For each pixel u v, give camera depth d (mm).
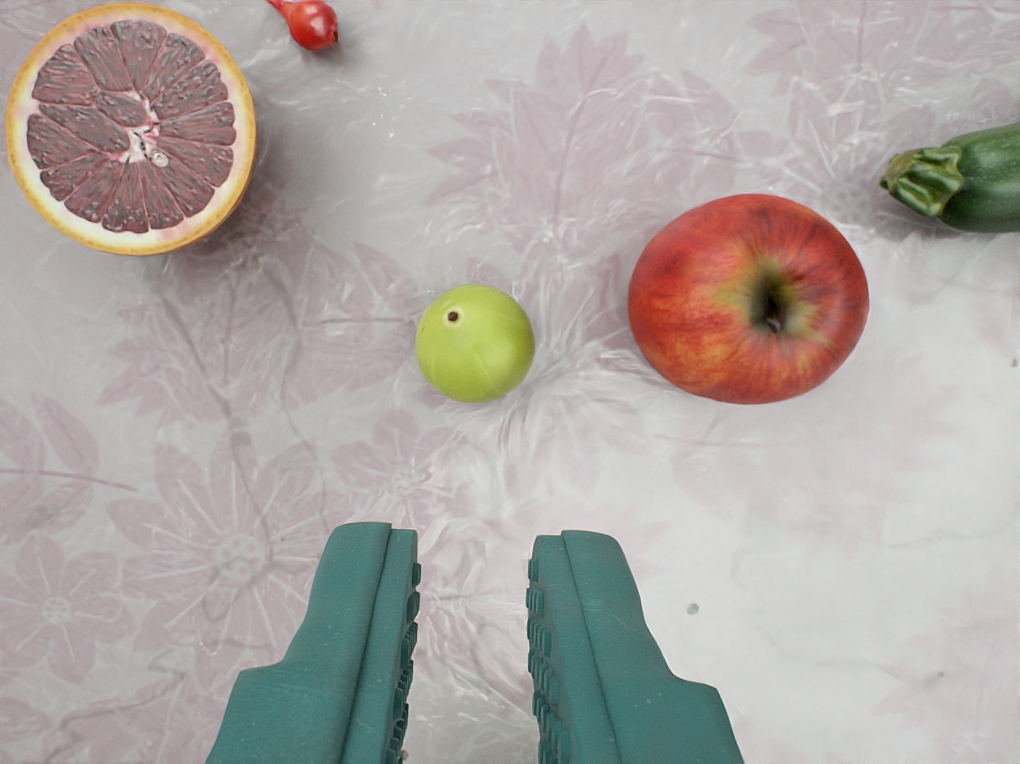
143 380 274
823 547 302
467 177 280
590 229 285
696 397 293
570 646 83
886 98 292
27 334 270
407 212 279
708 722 72
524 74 279
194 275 274
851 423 299
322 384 280
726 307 228
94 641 279
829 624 304
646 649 83
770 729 305
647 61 283
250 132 238
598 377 289
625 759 67
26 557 275
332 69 273
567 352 287
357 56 274
